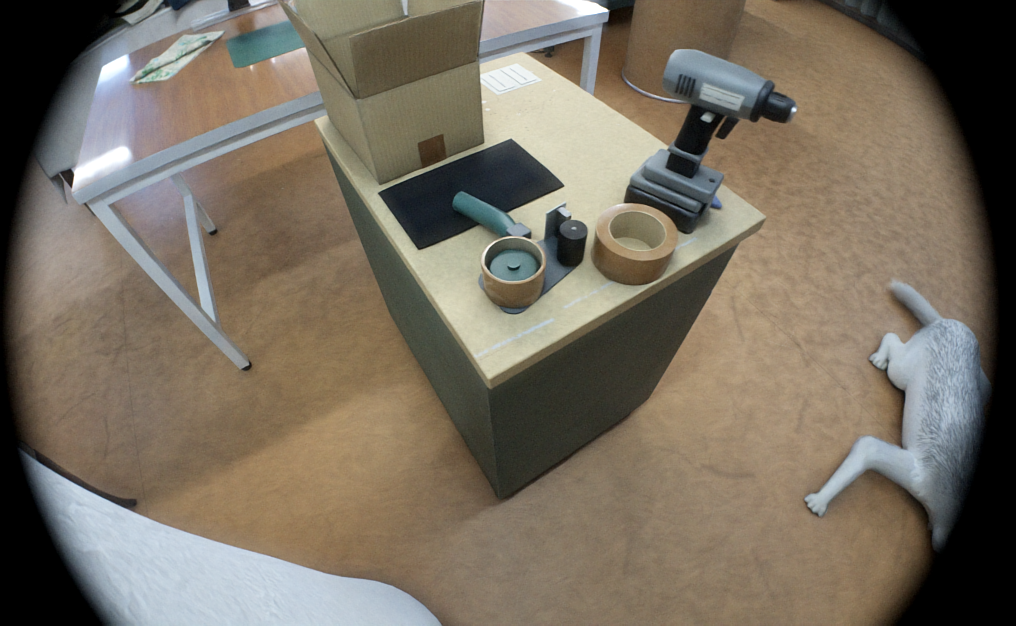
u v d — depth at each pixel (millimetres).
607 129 803
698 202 599
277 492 1159
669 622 959
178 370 1389
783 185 1856
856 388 1283
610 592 1005
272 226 1778
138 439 1246
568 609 987
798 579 990
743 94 469
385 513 1126
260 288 1584
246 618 278
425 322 771
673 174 602
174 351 1433
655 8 1967
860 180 1884
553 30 1091
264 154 2092
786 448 1188
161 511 1121
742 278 1551
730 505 1108
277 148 2116
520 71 940
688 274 672
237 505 1137
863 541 1025
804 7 3301
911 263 1581
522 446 839
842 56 2716
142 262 947
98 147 841
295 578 456
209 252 1706
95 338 1473
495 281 531
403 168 725
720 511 1101
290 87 919
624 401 1057
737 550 1043
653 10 1982
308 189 1910
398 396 1320
